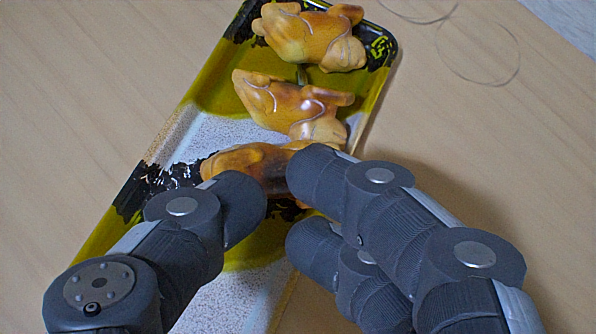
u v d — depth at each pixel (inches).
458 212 10.88
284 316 9.43
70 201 9.74
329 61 10.98
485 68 12.71
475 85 12.43
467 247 4.69
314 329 9.41
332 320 9.53
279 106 9.96
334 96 9.58
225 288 9.26
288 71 11.50
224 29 12.02
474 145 11.67
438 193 11.01
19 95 10.52
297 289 9.68
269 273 9.48
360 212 5.81
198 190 6.62
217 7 12.26
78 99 10.68
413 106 11.88
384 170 6.04
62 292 4.77
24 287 8.98
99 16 11.64
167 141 9.91
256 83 9.91
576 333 10.13
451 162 11.39
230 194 6.67
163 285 5.24
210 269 6.36
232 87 11.10
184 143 10.32
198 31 11.88
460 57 12.74
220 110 10.82
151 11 11.92
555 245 10.89
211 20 12.07
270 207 10.05
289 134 10.20
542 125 12.21
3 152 9.96
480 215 10.93
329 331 9.43
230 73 11.22
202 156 10.30
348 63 10.98
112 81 10.98
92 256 8.81
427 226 5.05
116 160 10.23
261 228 9.85
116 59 11.23
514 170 11.55
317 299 9.65
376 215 5.48
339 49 10.85
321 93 9.59
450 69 12.52
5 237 9.29
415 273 4.86
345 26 10.85
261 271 9.49
